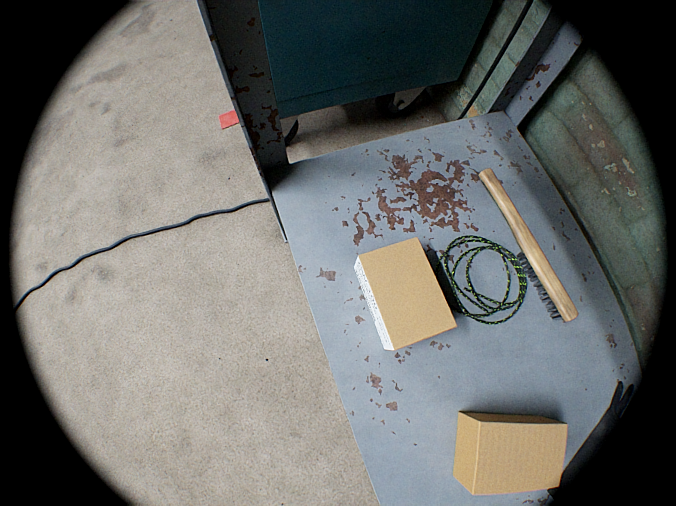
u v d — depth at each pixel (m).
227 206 0.686
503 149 0.502
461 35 0.515
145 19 0.929
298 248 0.428
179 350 0.579
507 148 0.504
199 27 0.903
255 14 0.242
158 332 0.588
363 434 0.353
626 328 0.406
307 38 0.431
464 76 0.653
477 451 0.298
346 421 0.551
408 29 0.471
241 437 0.533
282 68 0.469
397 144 0.494
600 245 0.470
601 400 0.370
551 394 0.373
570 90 0.421
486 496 0.329
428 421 0.360
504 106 0.525
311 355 0.588
